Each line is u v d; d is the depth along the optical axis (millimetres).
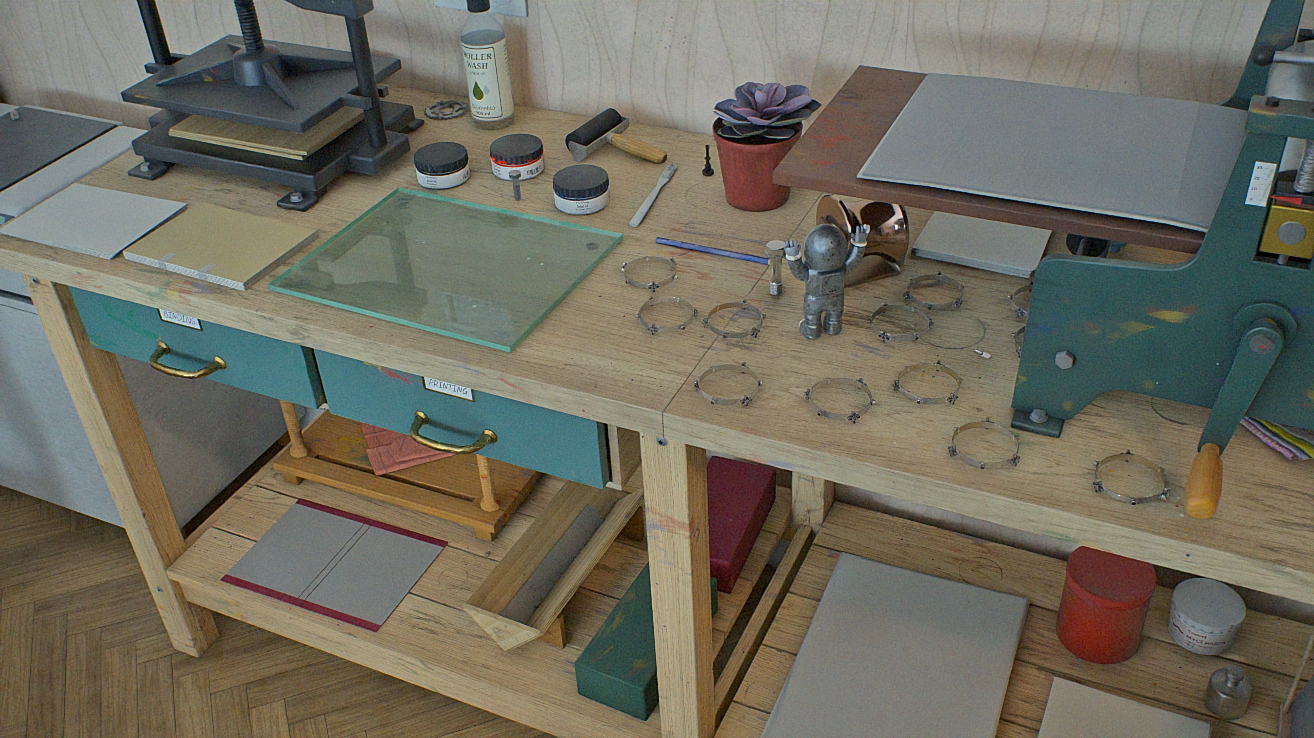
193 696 2154
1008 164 1274
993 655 1835
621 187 1756
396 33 2036
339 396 1612
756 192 1657
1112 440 1262
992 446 1264
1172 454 1240
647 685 1760
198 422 2397
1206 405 1199
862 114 1411
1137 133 1314
